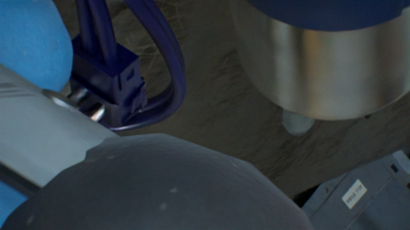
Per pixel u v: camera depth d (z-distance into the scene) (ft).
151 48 1.039
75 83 0.805
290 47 0.812
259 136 1.422
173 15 1.013
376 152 1.840
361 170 7.628
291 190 1.712
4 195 0.164
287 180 1.656
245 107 1.310
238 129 1.355
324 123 1.545
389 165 7.433
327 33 0.779
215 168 0.166
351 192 7.738
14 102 0.174
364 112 0.896
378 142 1.798
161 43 0.771
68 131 0.173
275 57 0.839
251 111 1.333
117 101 0.792
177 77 0.810
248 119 1.348
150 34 0.762
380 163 7.493
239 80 1.233
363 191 7.658
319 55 0.809
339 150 1.697
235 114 1.308
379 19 0.760
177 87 0.823
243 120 1.340
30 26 0.335
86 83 0.801
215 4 1.048
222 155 0.172
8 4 0.334
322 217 7.996
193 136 1.282
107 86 0.782
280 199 0.171
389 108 1.681
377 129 1.733
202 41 1.095
